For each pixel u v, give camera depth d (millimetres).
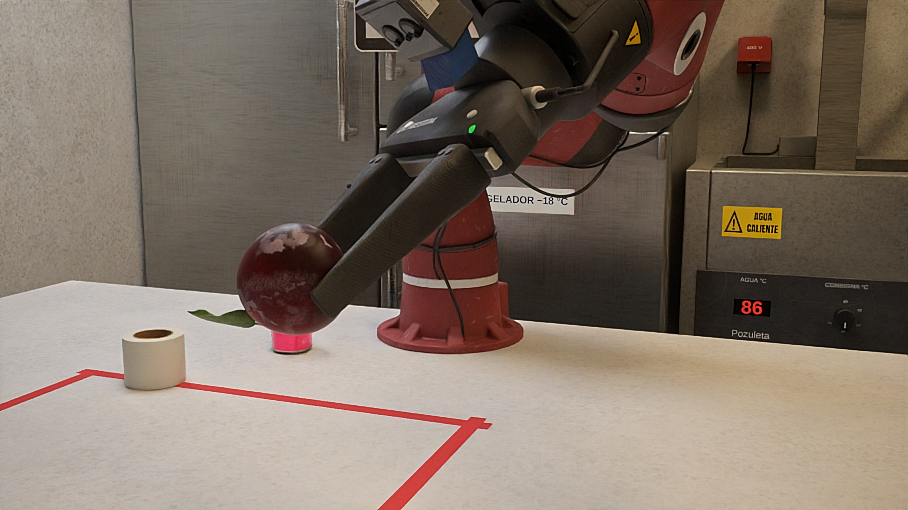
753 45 2293
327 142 1921
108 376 1090
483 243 1221
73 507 739
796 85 2348
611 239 1759
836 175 1699
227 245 2040
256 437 894
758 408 983
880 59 2276
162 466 822
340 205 460
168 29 2003
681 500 755
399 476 802
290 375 1097
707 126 2434
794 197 1729
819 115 2144
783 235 1746
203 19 1971
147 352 1030
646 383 1070
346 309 1446
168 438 890
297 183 1959
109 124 2009
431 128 454
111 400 1003
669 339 1269
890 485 786
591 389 1047
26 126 1782
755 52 2279
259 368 1125
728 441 887
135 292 1570
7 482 786
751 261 1773
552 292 1813
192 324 1346
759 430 917
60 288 1601
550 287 1813
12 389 1040
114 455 847
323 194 1943
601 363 1151
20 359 1161
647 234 1735
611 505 745
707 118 2431
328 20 1877
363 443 879
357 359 1166
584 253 1780
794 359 1172
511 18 474
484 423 934
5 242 1749
